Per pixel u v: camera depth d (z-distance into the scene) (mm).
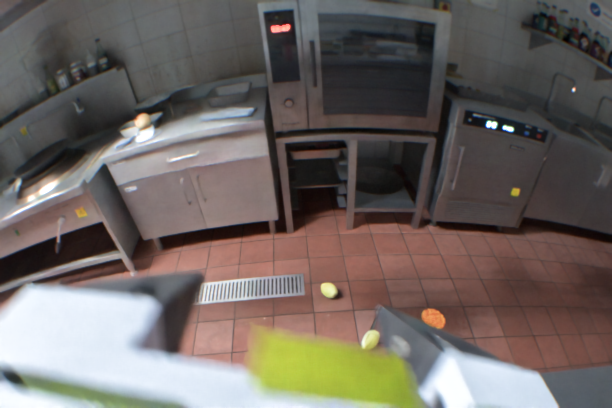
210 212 1760
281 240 1964
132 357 61
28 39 896
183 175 1520
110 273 2013
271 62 1038
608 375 477
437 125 1276
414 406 52
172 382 59
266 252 1922
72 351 59
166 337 92
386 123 1307
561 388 483
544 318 1528
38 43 964
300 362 55
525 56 1121
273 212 1785
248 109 1309
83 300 72
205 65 1474
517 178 1423
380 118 1285
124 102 1587
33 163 1447
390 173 1973
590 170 1268
